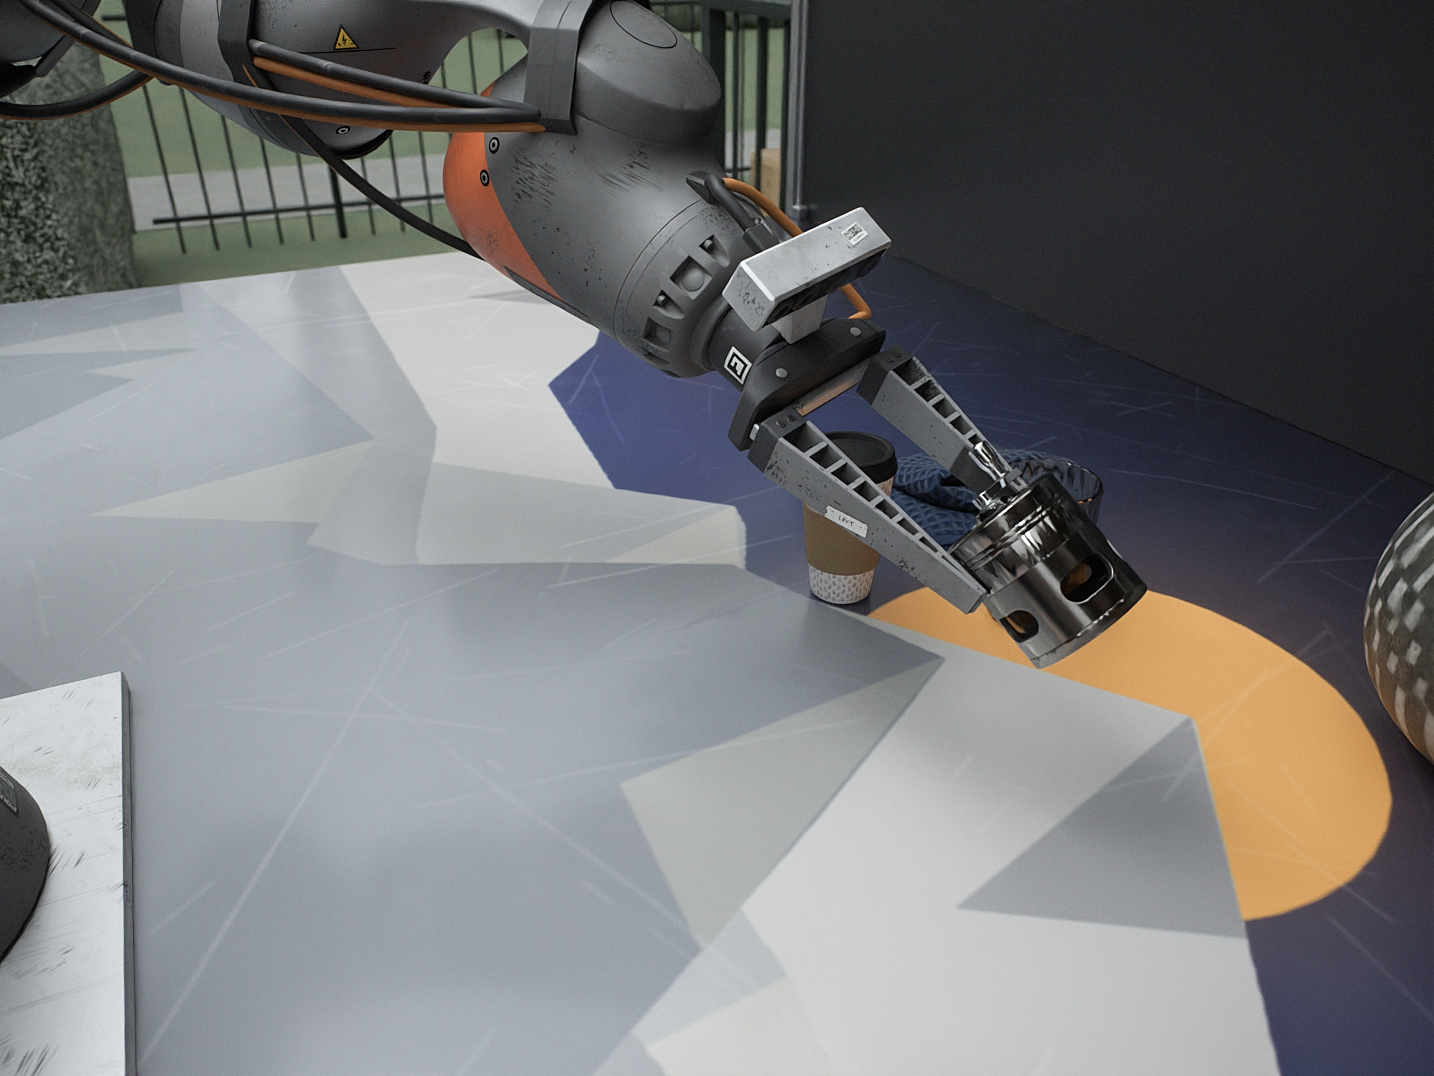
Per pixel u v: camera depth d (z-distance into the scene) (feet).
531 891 1.730
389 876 1.757
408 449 3.179
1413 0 2.757
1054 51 3.881
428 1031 1.512
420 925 1.672
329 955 1.623
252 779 1.956
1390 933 1.660
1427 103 2.780
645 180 1.803
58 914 1.637
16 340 4.004
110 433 3.277
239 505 2.874
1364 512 2.844
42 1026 1.471
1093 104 3.772
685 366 1.914
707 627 2.378
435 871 1.767
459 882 1.746
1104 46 3.674
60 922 1.624
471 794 1.923
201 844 1.818
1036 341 4.002
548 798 1.914
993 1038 1.503
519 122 1.779
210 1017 1.531
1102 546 1.611
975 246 4.502
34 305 4.370
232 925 1.671
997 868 1.773
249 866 1.776
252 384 3.625
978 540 1.615
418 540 2.712
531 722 2.096
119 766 1.924
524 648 2.309
